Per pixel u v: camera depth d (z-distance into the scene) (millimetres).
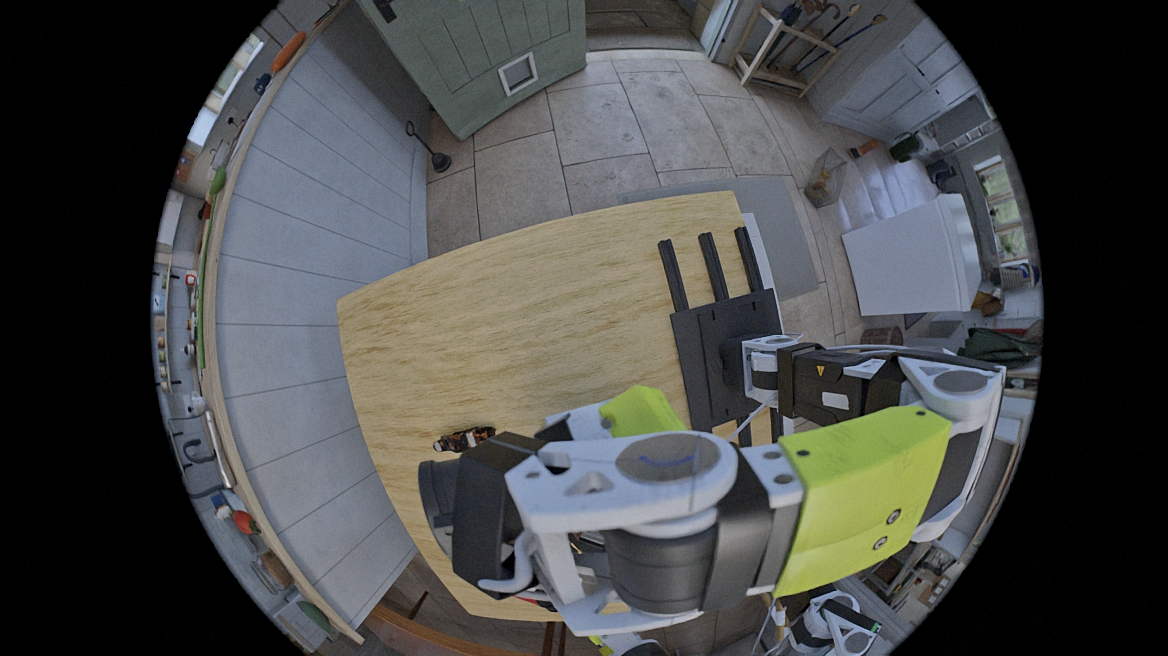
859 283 1170
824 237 1233
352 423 551
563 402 437
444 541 78
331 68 347
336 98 448
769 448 89
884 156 1282
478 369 437
